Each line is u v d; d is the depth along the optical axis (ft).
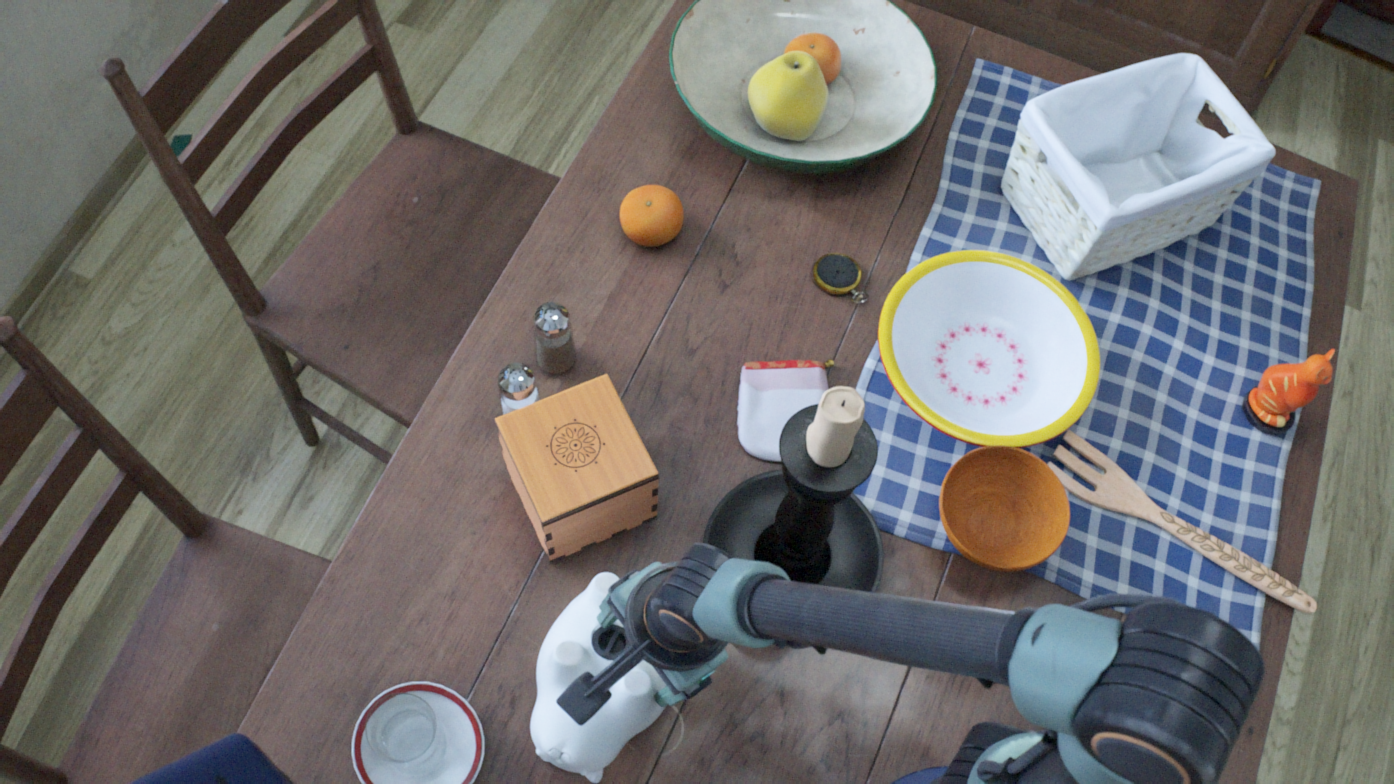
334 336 4.912
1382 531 6.317
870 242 4.032
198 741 4.136
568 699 2.408
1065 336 3.765
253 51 7.557
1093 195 3.585
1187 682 1.416
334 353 4.876
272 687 3.272
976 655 1.656
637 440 3.302
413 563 3.459
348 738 3.220
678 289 3.922
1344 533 6.303
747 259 3.979
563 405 3.341
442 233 5.162
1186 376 3.850
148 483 4.094
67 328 6.562
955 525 3.512
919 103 4.128
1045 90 4.388
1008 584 3.504
